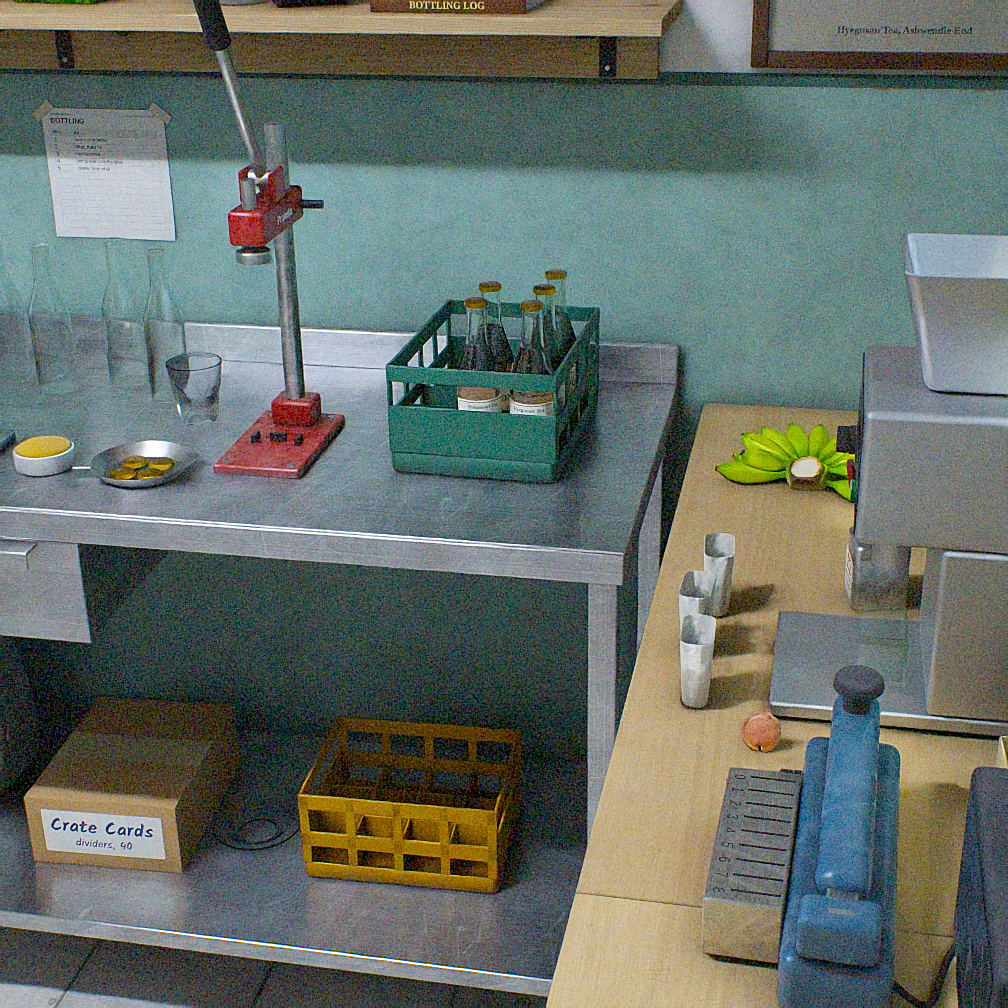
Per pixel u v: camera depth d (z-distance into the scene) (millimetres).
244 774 2669
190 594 2748
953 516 1454
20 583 2075
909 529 1468
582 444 2181
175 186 2447
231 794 2617
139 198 2466
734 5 2172
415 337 2147
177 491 2058
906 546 1572
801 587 1844
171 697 2847
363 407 2329
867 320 2309
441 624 2668
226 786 2621
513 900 2353
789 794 1360
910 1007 1208
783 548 1940
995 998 753
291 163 2393
